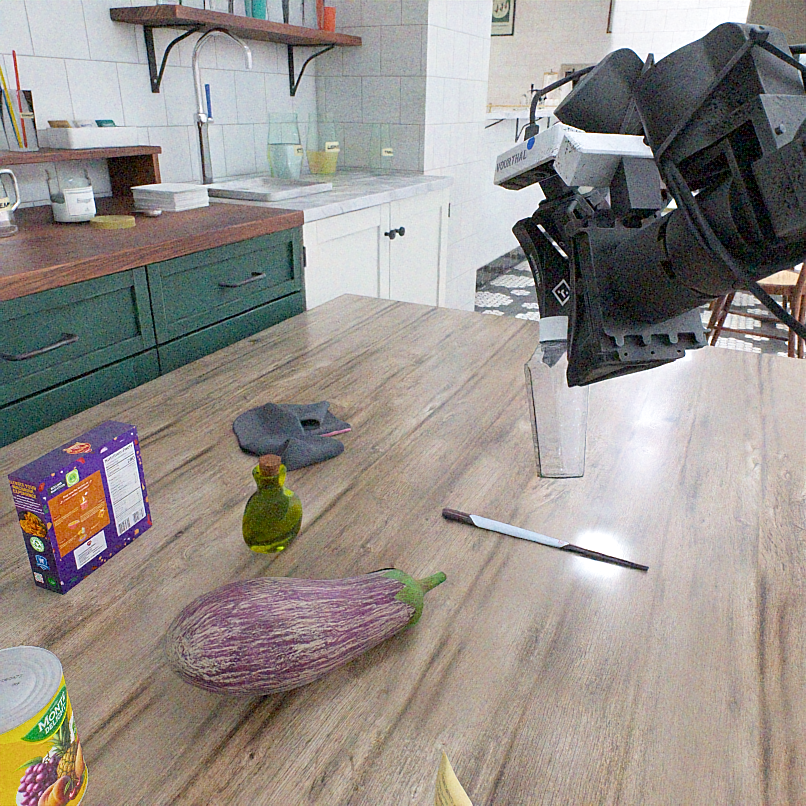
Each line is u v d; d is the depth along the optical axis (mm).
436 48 2330
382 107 2412
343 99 2467
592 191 498
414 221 2201
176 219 1445
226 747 513
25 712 420
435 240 2385
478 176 2926
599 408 1096
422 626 634
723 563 728
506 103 10864
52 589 670
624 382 1200
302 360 1279
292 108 2398
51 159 1430
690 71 335
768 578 706
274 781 488
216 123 2077
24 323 1033
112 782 486
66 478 646
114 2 1683
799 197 284
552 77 6821
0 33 1452
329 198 1793
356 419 1045
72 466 650
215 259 1373
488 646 612
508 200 4795
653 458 943
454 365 1266
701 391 1167
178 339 1324
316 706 549
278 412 1017
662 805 476
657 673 586
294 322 1498
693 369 1265
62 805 454
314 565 715
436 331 1453
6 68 1477
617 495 852
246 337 1513
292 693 561
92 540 691
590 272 424
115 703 549
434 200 2288
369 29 2333
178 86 1916
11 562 713
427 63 2291
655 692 567
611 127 531
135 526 749
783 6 8887
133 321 1224
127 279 1182
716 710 551
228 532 768
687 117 331
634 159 425
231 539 756
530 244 555
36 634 618
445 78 2441
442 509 808
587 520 800
